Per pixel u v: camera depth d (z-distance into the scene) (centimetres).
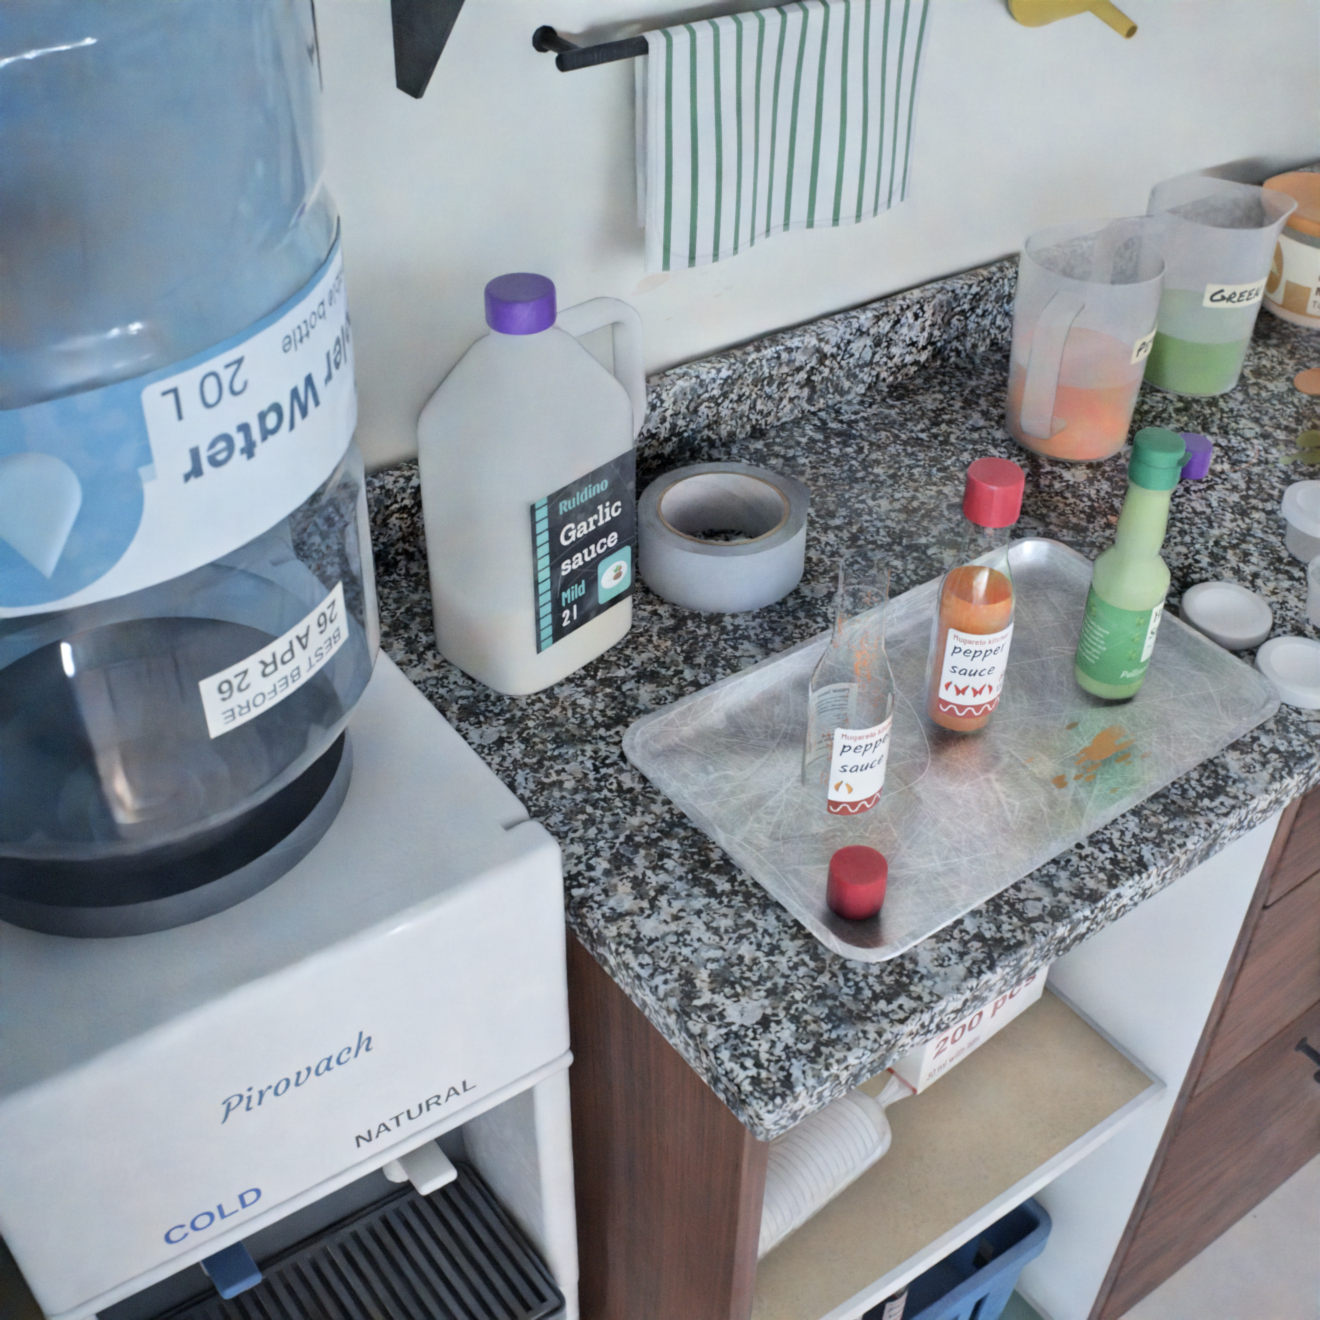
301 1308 102.4
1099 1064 123.8
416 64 89.6
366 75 91.2
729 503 111.5
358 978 76.0
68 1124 69.5
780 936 84.4
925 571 109.4
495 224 102.2
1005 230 131.4
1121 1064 123.8
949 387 128.8
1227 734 94.1
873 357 125.8
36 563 58.6
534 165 101.5
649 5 99.9
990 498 86.2
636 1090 91.1
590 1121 99.8
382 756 84.6
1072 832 87.8
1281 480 119.2
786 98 104.4
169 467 59.1
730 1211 86.2
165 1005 71.6
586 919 85.6
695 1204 90.2
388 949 76.2
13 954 73.5
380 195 96.1
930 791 92.7
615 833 90.1
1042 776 93.7
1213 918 111.6
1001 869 87.9
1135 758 94.9
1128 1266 140.7
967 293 128.4
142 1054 70.1
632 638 103.5
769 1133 77.2
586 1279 114.1
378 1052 79.9
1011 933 84.6
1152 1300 162.5
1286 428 125.2
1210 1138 133.4
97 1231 74.4
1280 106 145.2
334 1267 104.9
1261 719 95.2
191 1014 71.3
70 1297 75.8
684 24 102.2
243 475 62.0
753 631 104.2
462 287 103.3
